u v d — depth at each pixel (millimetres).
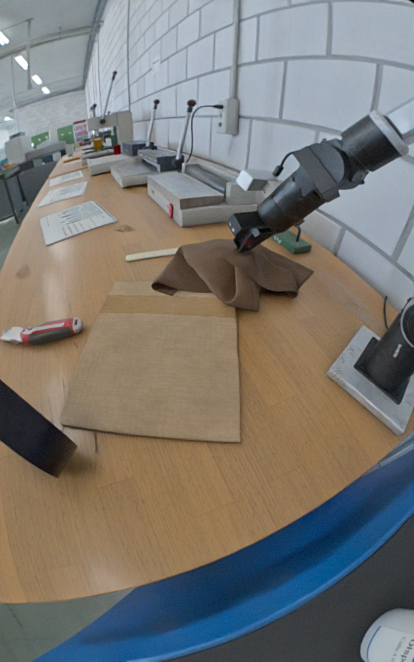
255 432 284
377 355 295
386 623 96
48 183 1139
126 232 578
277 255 516
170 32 532
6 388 165
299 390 318
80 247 539
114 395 303
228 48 412
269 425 290
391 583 132
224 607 193
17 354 344
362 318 409
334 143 184
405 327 225
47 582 171
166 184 619
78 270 476
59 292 433
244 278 397
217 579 334
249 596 200
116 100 2060
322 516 449
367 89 224
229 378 321
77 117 7885
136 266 478
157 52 754
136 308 394
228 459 266
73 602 674
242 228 305
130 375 320
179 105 913
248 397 311
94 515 223
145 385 312
